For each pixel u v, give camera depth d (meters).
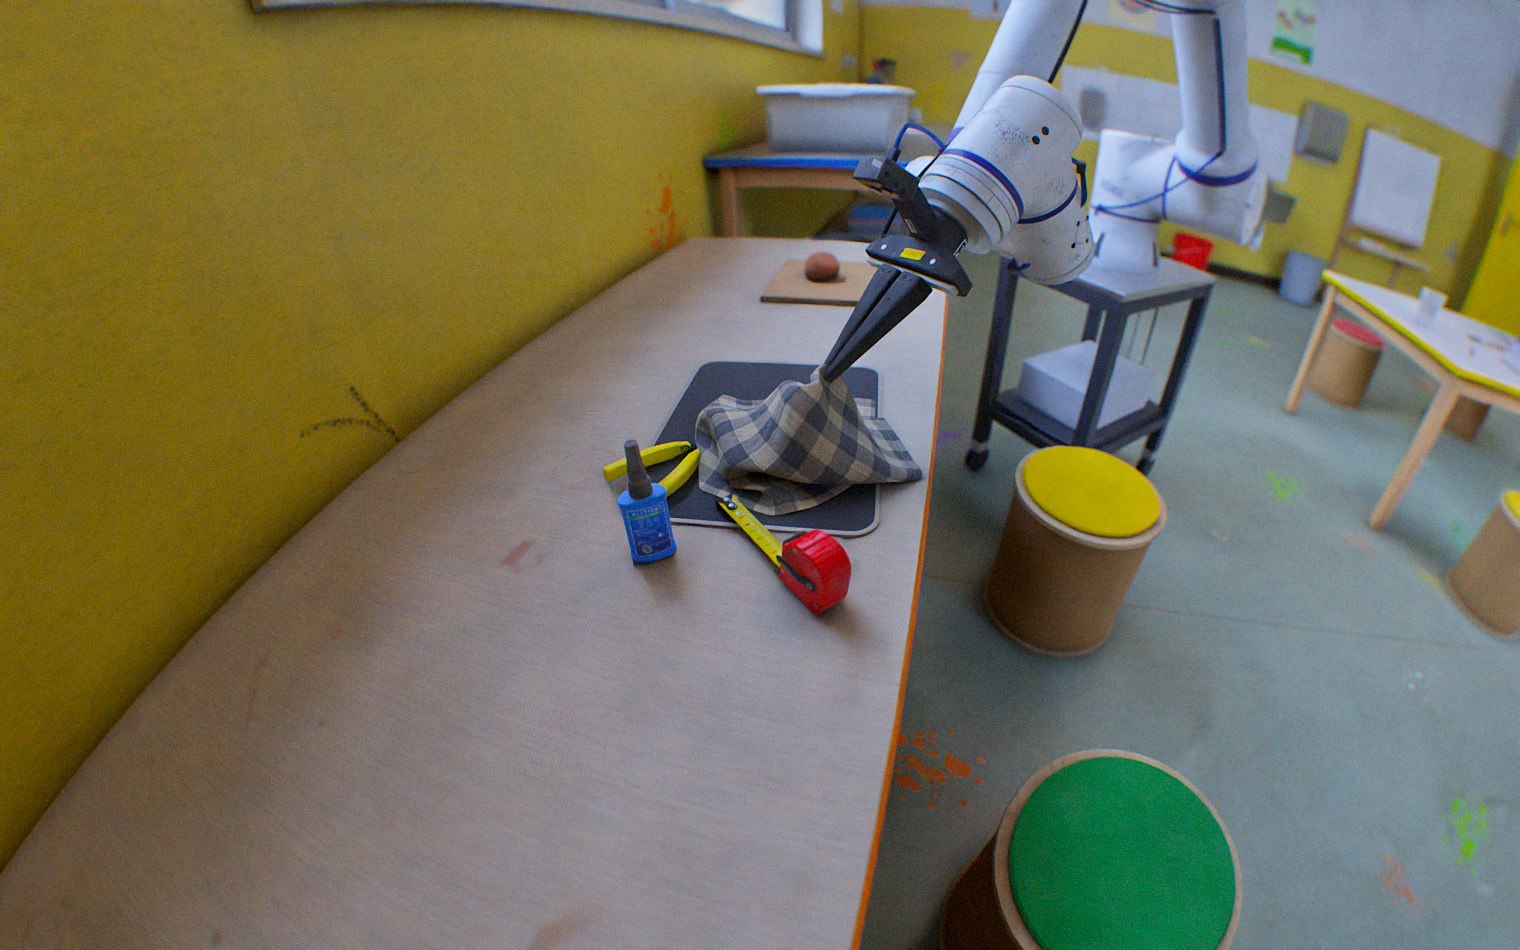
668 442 0.615
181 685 0.346
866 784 0.325
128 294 0.300
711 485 0.550
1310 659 0.968
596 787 0.322
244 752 0.311
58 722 0.256
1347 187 2.638
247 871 0.245
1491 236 2.123
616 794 0.319
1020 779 0.855
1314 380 1.947
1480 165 2.099
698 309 0.942
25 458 0.233
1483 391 0.942
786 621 0.426
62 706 0.262
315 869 0.257
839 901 0.270
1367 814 0.688
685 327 0.880
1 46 0.128
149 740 0.300
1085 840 0.497
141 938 0.188
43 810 0.228
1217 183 0.808
